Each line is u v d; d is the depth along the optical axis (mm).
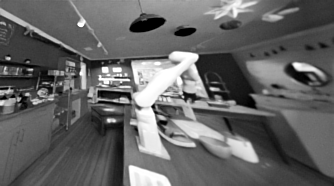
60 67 2613
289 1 1242
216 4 1315
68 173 1075
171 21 1726
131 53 4038
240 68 3164
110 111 2083
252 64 2858
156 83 553
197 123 783
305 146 1194
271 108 1442
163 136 592
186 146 498
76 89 2605
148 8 1416
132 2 1309
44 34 2306
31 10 1508
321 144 1155
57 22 1829
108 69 4903
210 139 513
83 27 1995
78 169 1123
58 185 954
